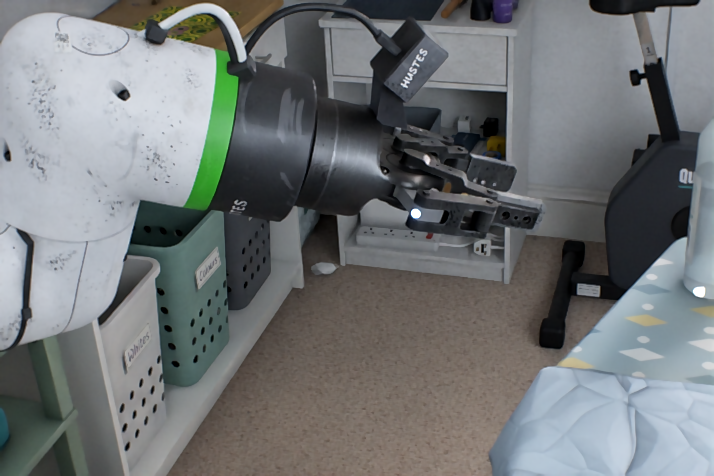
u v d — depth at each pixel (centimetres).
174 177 64.3
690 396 115.7
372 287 306.0
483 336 281.5
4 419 183.8
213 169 64.3
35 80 60.7
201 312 271.8
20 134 62.1
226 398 263.9
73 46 61.6
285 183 65.9
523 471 106.2
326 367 273.1
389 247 311.7
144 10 262.0
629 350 124.1
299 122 65.3
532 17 296.2
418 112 310.5
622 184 270.3
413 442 245.6
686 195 263.0
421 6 284.5
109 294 72.8
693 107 294.7
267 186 65.8
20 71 60.9
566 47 297.4
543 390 117.9
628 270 278.0
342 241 313.4
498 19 269.4
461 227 68.7
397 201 68.9
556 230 324.0
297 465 240.7
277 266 301.5
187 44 66.0
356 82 287.2
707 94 291.8
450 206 67.1
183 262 236.5
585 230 321.1
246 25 247.4
